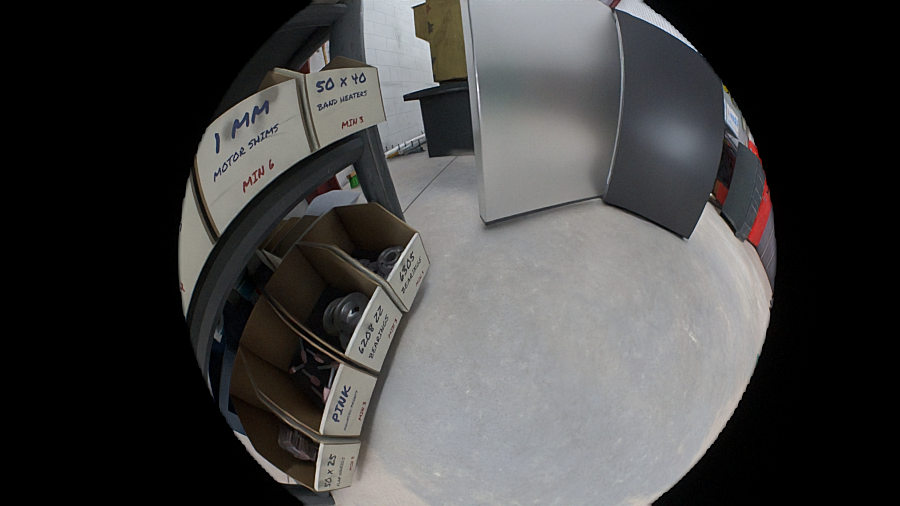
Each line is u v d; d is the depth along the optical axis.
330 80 0.077
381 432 0.181
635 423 0.136
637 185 0.464
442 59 0.630
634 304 0.309
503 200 0.452
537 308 0.343
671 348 0.206
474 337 0.314
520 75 0.245
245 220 0.069
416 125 1.814
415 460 0.151
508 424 0.200
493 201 0.444
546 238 0.483
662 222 0.465
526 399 0.227
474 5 0.102
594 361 0.250
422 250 0.342
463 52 0.588
